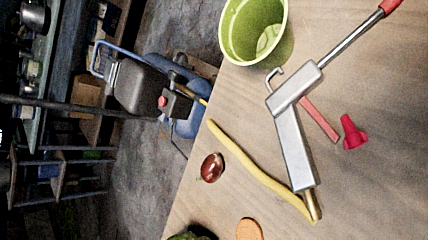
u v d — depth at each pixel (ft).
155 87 2.742
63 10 4.665
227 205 1.178
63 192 10.568
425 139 0.687
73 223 9.473
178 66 3.386
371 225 0.767
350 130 0.793
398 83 0.741
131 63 2.718
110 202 7.319
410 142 0.712
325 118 0.888
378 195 0.760
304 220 0.918
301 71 0.886
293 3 1.002
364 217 0.782
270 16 0.998
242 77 1.163
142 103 2.696
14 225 10.794
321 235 0.871
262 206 1.046
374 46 0.792
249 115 1.122
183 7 5.434
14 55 12.649
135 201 6.322
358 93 0.817
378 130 0.771
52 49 4.799
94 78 6.663
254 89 1.112
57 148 5.690
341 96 0.854
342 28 0.864
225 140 1.103
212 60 4.701
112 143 7.451
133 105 2.644
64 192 10.469
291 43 0.936
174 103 2.595
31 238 10.465
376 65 0.785
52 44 4.664
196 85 2.949
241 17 0.970
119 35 5.809
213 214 1.236
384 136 0.759
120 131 7.130
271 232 1.009
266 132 1.056
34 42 5.719
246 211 1.101
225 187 1.193
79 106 4.245
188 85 2.926
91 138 6.614
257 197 1.066
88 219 8.439
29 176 7.593
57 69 12.535
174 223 1.442
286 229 0.965
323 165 0.883
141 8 6.748
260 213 1.051
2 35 22.353
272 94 0.965
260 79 1.093
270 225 1.014
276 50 0.845
